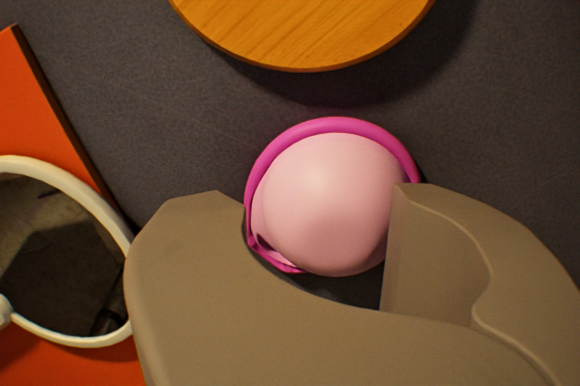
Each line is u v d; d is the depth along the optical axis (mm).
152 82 180
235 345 69
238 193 202
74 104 188
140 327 73
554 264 84
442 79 168
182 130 189
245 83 177
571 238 197
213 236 101
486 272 86
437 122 177
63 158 195
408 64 167
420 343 68
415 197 126
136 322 74
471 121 175
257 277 84
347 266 175
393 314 74
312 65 161
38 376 289
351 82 173
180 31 169
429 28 159
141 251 96
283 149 182
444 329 70
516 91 166
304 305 77
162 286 82
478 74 165
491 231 99
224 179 199
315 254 173
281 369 64
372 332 71
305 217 167
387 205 167
